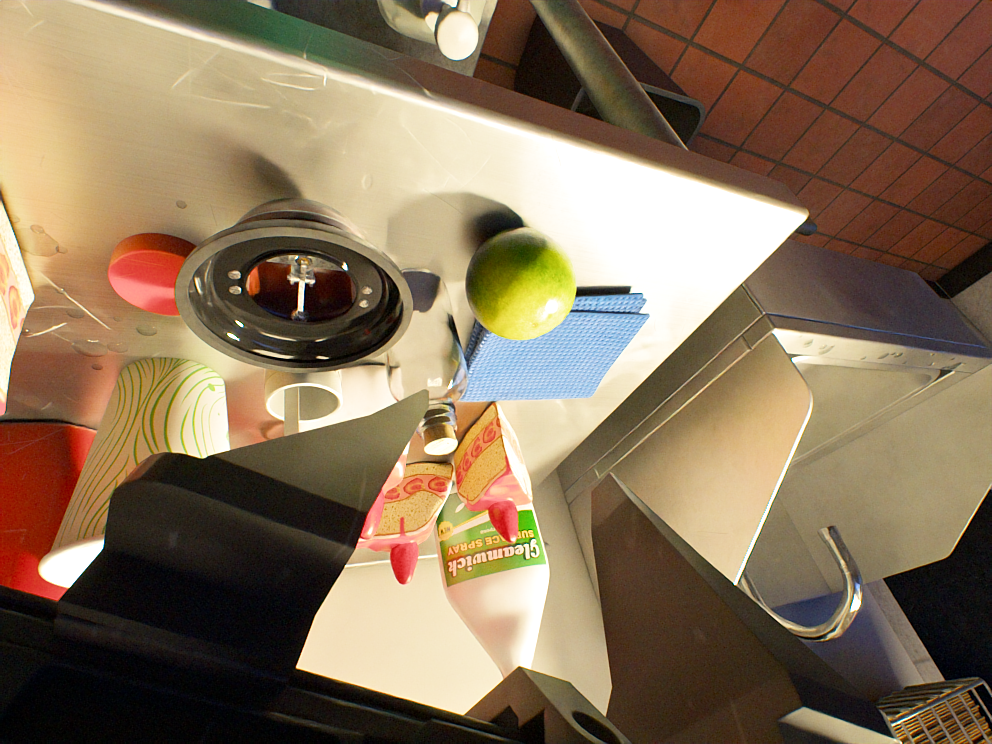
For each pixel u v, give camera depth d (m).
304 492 0.067
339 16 0.680
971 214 1.808
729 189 0.277
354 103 0.194
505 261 0.233
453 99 0.205
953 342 0.608
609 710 0.122
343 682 0.077
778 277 0.512
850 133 1.376
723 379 0.490
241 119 0.190
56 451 0.291
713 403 0.500
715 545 0.492
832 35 1.133
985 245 1.999
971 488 0.652
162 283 0.228
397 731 0.075
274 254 0.184
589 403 0.446
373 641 0.528
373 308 0.221
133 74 0.170
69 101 0.173
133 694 0.066
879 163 1.495
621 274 0.312
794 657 0.096
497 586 0.466
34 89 0.168
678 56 1.092
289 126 0.196
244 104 0.186
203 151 0.196
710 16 1.039
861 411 0.720
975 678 0.690
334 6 0.670
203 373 0.290
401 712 0.079
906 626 0.860
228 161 0.201
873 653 0.790
